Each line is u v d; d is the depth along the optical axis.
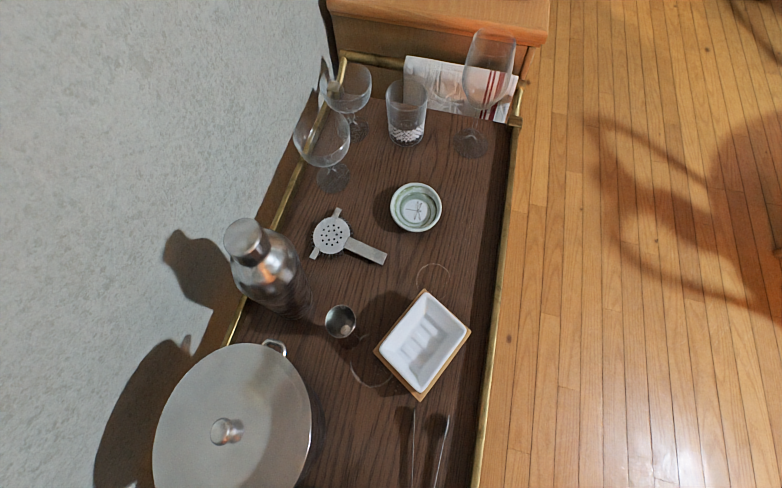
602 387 1.260
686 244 1.485
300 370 0.541
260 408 0.368
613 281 1.425
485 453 1.184
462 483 0.474
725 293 1.392
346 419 0.511
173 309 0.499
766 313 1.355
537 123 1.782
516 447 1.189
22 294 0.309
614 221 1.539
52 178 0.314
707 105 1.806
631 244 1.491
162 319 0.481
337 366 0.542
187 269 0.512
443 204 0.658
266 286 0.426
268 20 0.587
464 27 0.705
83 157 0.337
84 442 0.399
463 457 0.487
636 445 1.182
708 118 1.770
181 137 0.452
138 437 0.480
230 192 0.579
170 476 0.349
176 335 0.516
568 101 1.841
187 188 0.480
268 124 0.653
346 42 0.820
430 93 0.792
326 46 0.836
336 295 0.590
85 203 0.347
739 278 1.416
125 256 0.404
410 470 0.482
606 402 1.239
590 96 1.852
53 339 0.343
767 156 1.663
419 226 0.627
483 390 0.503
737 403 1.227
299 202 0.668
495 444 1.195
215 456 0.349
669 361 1.291
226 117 0.532
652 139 1.723
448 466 0.483
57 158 0.315
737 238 1.490
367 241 0.630
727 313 1.359
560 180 1.635
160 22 0.390
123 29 0.351
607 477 1.146
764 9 2.114
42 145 0.302
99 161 0.353
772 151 1.675
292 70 0.700
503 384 1.274
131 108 0.376
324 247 0.614
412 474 0.470
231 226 0.396
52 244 0.325
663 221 1.533
